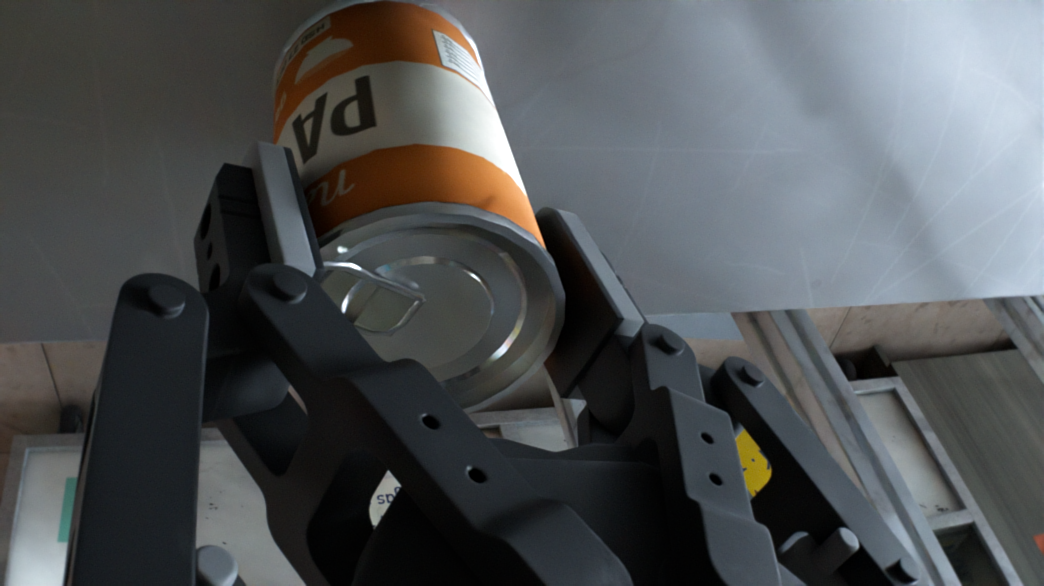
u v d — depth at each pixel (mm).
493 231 151
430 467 103
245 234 137
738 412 165
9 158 212
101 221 232
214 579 83
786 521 156
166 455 91
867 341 1653
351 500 123
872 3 239
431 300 163
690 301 307
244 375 121
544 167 255
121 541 81
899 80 260
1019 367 1659
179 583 80
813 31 242
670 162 263
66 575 91
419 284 160
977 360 1655
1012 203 311
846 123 267
